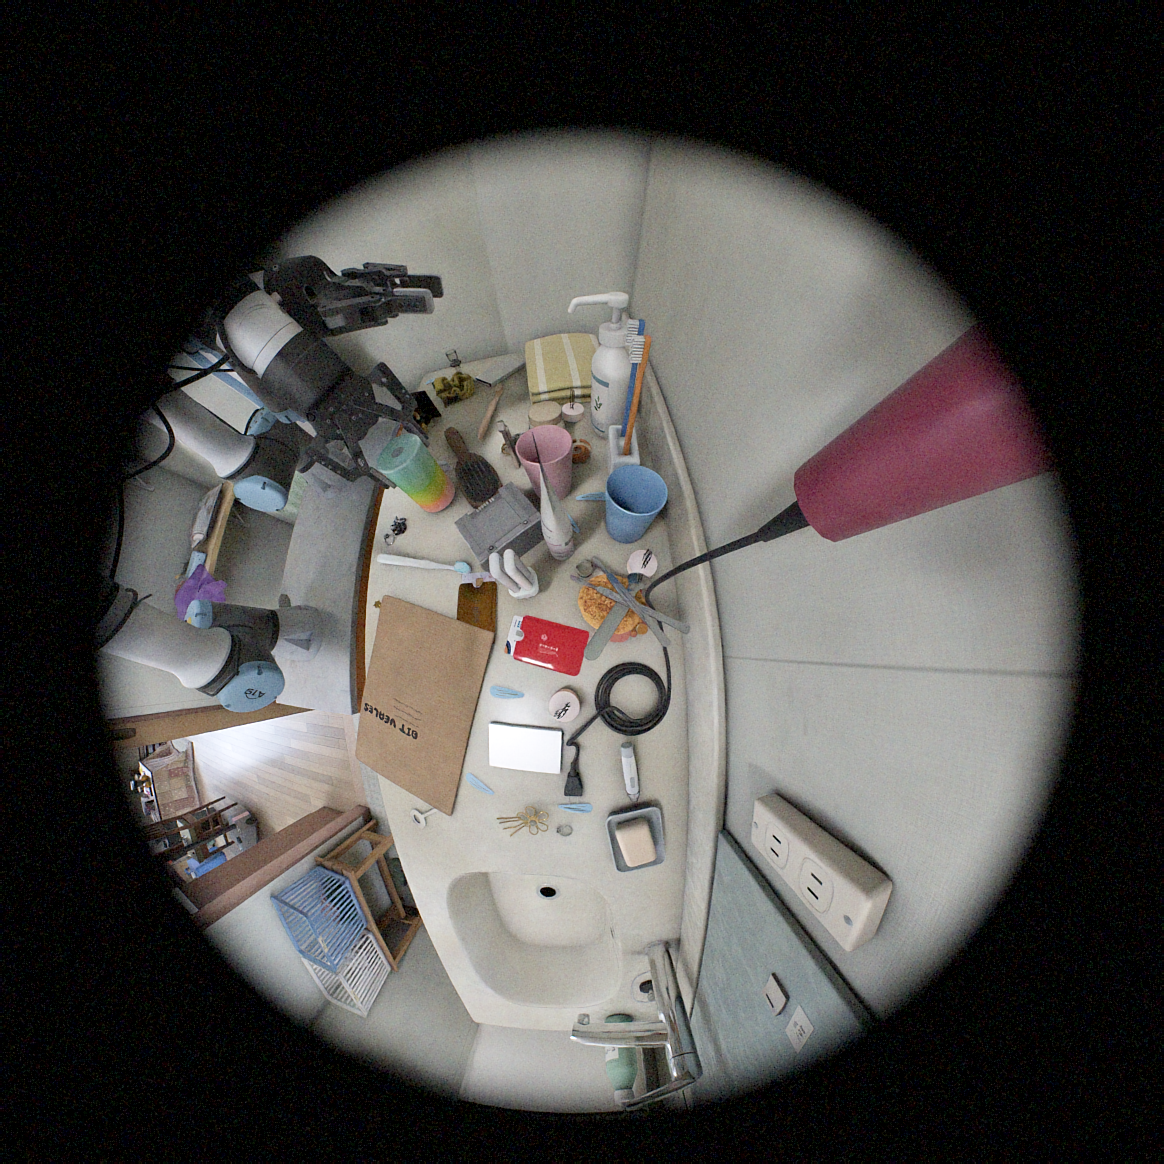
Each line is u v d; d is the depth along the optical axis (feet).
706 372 0.510
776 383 0.309
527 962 0.915
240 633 0.567
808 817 0.322
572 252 0.600
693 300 0.424
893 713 0.202
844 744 0.278
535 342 1.014
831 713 0.313
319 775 3.090
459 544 0.985
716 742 0.667
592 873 0.816
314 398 0.331
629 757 0.802
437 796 0.831
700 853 0.687
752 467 0.459
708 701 0.719
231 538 1.413
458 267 0.580
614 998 0.671
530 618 0.944
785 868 0.288
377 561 0.975
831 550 0.303
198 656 0.345
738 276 0.254
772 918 0.298
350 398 0.429
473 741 0.888
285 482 0.754
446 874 0.795
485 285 0.709
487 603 0.944
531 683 0.920
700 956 0.536
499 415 1.082
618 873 0.817
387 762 0.850
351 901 1.670
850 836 0.224
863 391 0.170
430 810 0.828
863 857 0.190
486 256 0.561
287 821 2.867
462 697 0.893
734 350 0.375
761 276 0.211
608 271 0.705
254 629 0.657
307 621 0.991
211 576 1.003
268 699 0.627
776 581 0.454
